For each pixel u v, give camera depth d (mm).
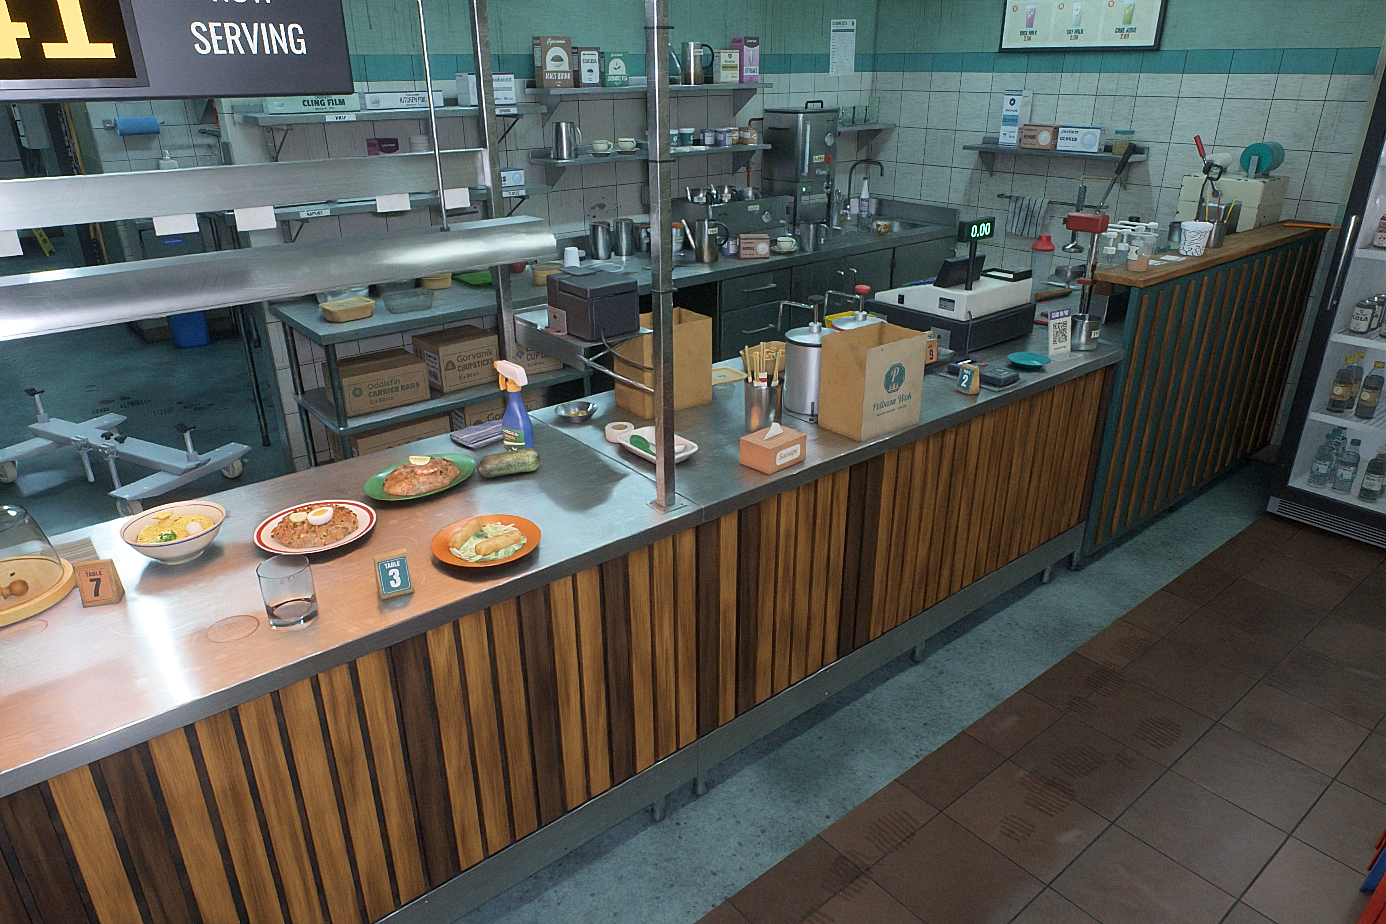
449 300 3725
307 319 3464
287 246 1645
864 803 2372
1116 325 3237
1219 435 3820
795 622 2316
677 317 2561
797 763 2508
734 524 2050
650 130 1645
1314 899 2093
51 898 1339
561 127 4107
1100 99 4494
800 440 2133
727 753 2304
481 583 1664
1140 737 2595
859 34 5315
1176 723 2649
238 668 1435
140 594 1637
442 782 1759
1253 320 3640
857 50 5344
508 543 1743
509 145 4153
